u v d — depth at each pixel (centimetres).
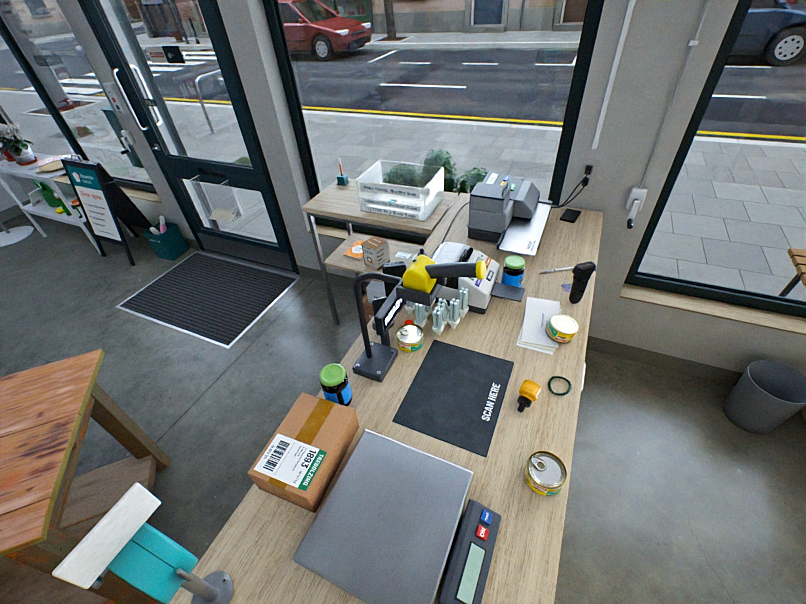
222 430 211.3
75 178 317.3
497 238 160.8
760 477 174.6
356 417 98.9
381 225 192.9
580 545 159.4
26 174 322.8
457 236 170.0
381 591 71.3
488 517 80.9
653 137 155.8
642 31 137.5
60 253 368.0
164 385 237.9
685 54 136.5
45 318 295.2
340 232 273.6
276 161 248.8
